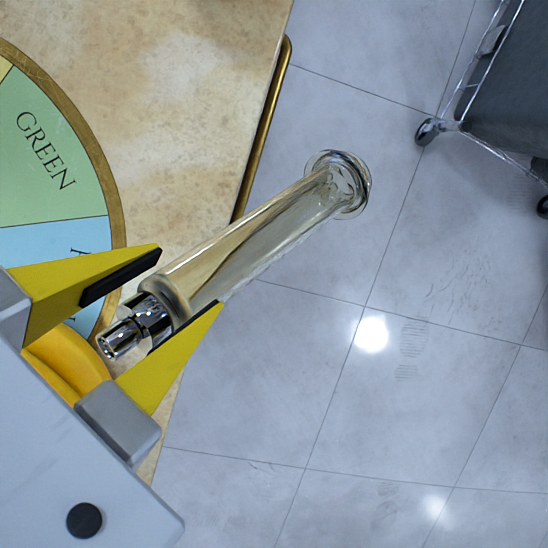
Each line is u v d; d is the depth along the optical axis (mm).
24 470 80
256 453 1552
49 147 366
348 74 1293
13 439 83
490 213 1472
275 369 1486
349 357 1519
